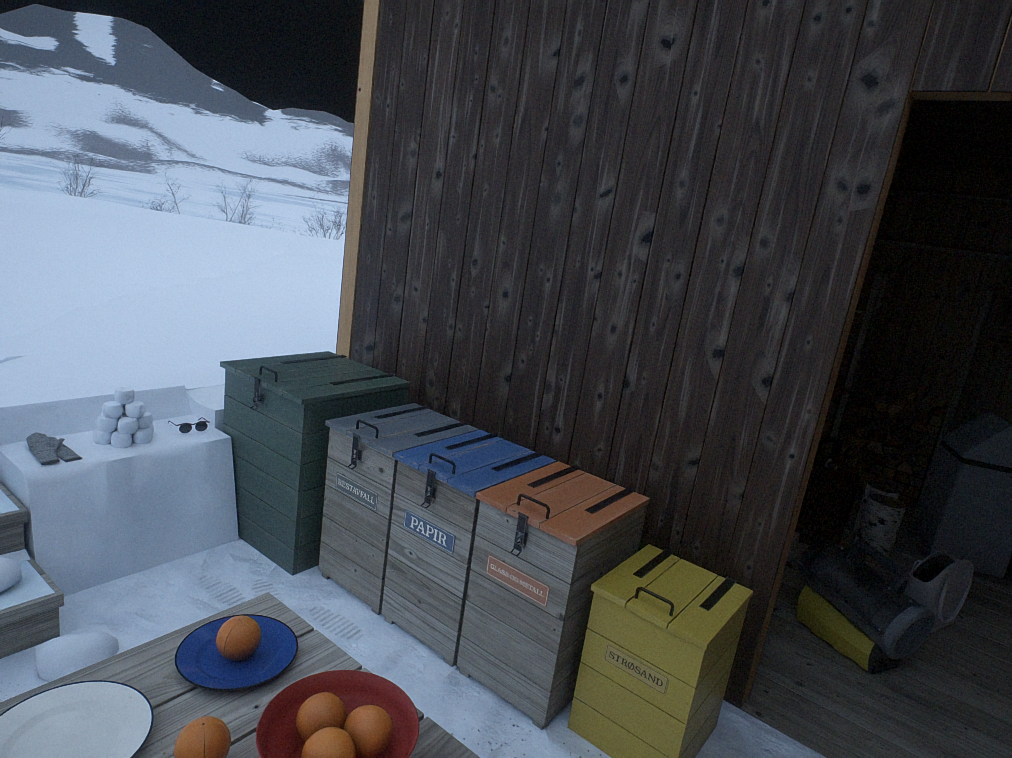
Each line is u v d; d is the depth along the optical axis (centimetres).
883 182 185.7
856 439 446.8
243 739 99.7
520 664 207.5
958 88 173.0
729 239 213.4
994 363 424.3
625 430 244.3
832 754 214.7
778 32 197.8
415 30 285.7
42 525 230.5
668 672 184.6
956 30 172.0
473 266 280.7
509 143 262.3
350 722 95.8
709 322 220.4
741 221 210.4
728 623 188.7
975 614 317.3
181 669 109.2
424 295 300.3
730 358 217.4
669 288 227.6
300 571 270.4
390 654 230.3
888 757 217.0
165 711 102.7
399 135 298.5
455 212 283.3
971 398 433.8
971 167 420.5
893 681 257.0
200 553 273.6
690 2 212.6
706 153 214.8
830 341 198.3
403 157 298.5
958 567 296.2
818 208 196.3
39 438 247.4
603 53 233.2
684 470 231.8
